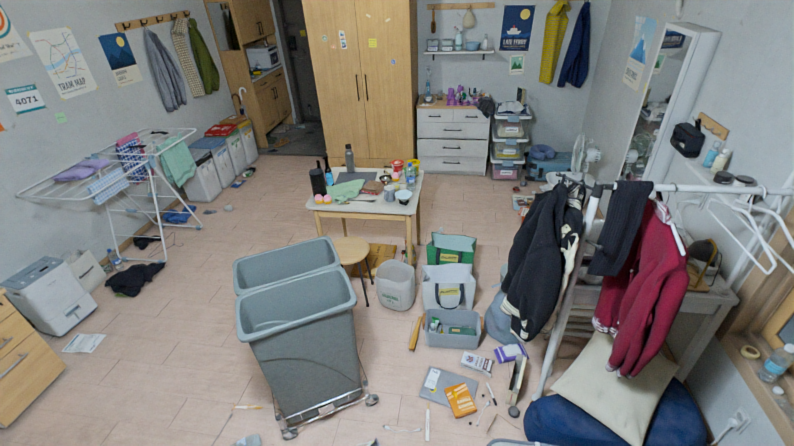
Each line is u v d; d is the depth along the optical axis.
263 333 1.544
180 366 2.452
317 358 1.773
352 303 1.658
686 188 1.322
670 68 2.270
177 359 2.497
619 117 3.285
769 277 1.632
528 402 2.156
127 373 2.426
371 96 3.899
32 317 2.584
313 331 1.668
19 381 2.178
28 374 2.223
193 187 4.076
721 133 1.949
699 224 2.114
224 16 4.450
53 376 2.363
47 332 2.663
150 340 2.636
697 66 2.108
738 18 1.893
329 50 3.705
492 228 3.548
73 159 3.028
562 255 1.530
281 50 5.540
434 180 4.365
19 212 2.676
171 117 4.016
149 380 2.377
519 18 3.814
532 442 1.738
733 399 1.791
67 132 2.971
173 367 2.448
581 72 3.930
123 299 2.981
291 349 1.675
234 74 4.837
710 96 2.077
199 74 4.387
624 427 1.725
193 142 4.363
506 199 3.958
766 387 1.608
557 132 4.403
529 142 4.521
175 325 2.739
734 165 1.866
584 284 1.867
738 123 1.854
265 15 5.079
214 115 4.704
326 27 3.590
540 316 1.631
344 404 2.193
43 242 2.841
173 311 2.853
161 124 3.888
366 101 3.937
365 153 4.281
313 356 1.755
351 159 2.974
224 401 2.240
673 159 2.409
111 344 2.622
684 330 2.199
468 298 2.641
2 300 2.076
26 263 2.736
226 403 2.229
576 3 3.671
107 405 2.251
